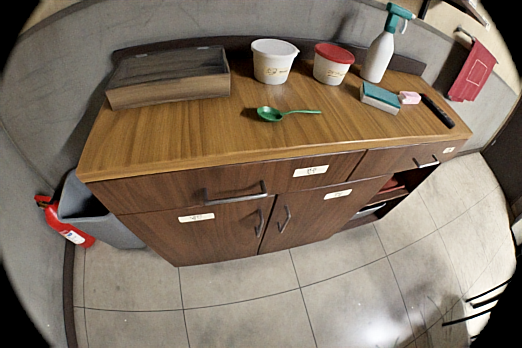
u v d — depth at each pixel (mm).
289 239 871
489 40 581
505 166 1529
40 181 714
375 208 1035
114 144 341
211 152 350
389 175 594
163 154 338
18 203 522
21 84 377
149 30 462
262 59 445
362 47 611
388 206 1072
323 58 481
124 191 366
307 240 969
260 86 489
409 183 909
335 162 452
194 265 922
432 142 503
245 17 505
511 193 1418
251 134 385
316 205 627
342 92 520
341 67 482
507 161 1488
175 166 344
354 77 592
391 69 701
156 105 416
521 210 1202
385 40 482
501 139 1563
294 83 516
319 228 848
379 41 491
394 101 476
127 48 457
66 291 706
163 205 436
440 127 504
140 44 485
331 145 397
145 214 451
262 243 826
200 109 417
